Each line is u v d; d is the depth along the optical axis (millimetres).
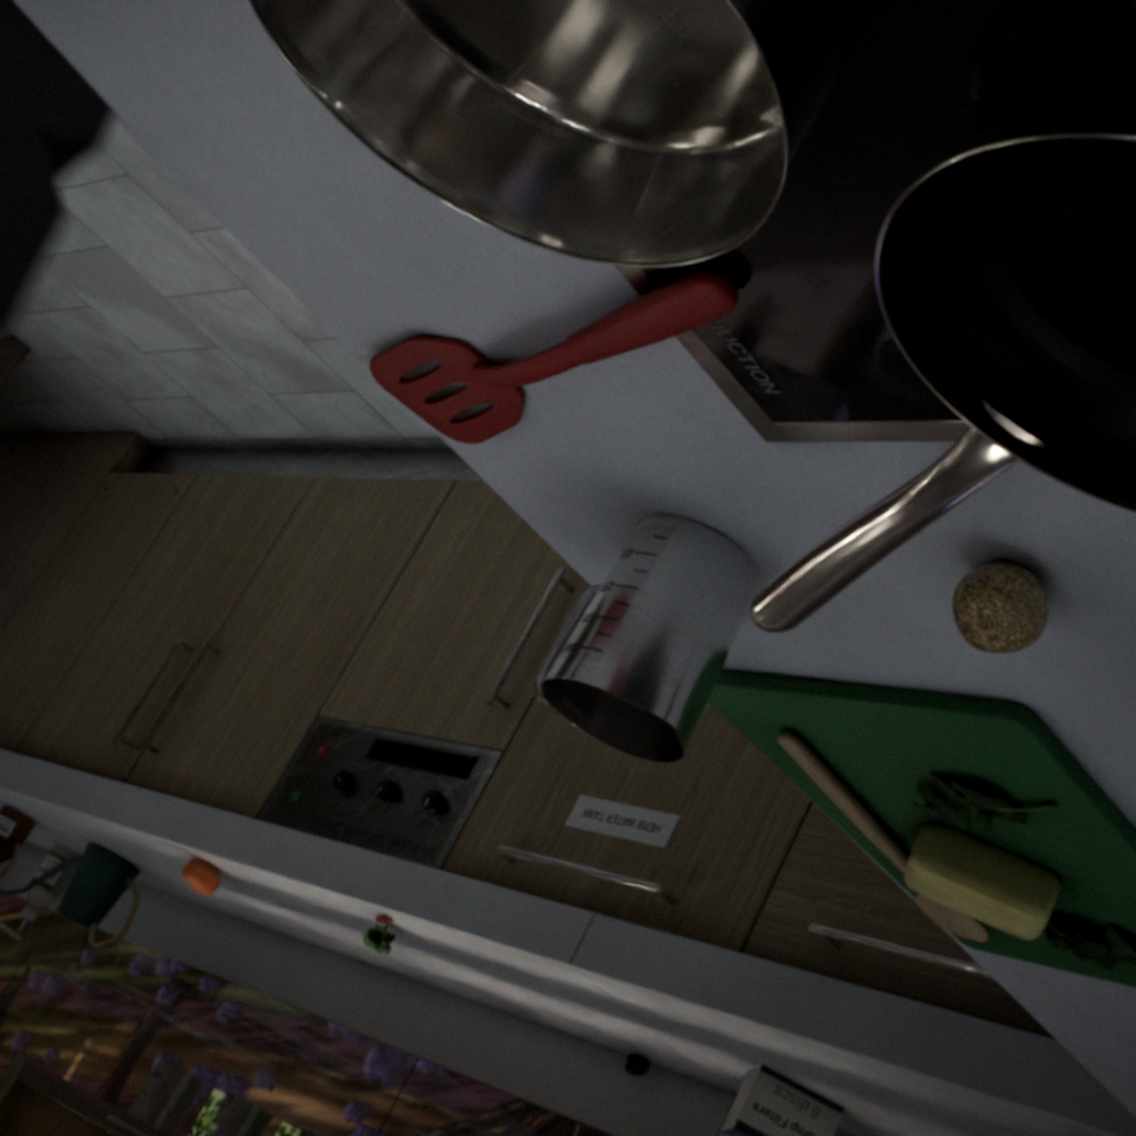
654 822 2505
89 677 3752
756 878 2334
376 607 3252
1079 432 748
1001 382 743
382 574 3305
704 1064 2582
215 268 3354
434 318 995
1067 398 745
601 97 739
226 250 3267
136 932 3837
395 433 3620
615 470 1052
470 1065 3021
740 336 856
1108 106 582
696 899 2375
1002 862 1236
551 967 2496
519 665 2899
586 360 909
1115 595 905
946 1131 2195
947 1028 2017
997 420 743
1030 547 903
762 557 1059
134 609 3809
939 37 628
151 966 3739
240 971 3544
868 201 724
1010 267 709
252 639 3447
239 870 3089
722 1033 2328
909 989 2094
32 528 4376
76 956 3928
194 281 3448
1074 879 1230
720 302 813
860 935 2129
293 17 704
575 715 1091
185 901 3796
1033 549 904
